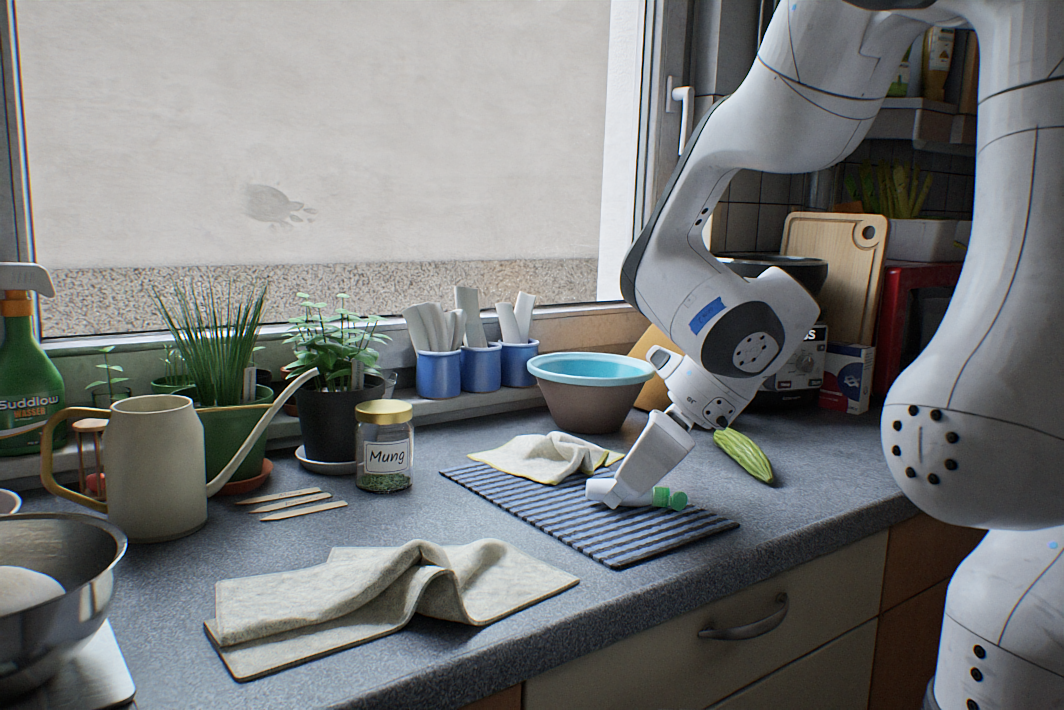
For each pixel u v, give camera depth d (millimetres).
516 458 1101
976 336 430
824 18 600
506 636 663
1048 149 431
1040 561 489
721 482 1053
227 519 880
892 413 449
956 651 499
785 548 880
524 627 678
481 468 1063
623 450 1176
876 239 1468
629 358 1350
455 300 1332
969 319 443
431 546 709
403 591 687
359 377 1020
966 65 1522
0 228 929
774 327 792
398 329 1275
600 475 1052
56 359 987
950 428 411
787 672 964
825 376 1464
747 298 777
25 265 912
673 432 862
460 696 626
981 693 481
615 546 835
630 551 824
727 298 776
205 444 927
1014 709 467
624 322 1581
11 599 528
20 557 617
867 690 1104
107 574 543
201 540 825
